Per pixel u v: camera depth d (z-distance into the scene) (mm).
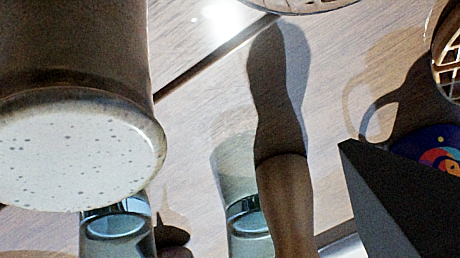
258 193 666
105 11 373
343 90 584
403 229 51
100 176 392
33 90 334
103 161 379
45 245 747
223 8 475
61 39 353
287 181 644
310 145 655
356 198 67
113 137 361
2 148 354
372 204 60
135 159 382
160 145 377
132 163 385
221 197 718
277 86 563
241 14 483
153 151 378
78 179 391
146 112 357
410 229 51
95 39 360
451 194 53
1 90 345
